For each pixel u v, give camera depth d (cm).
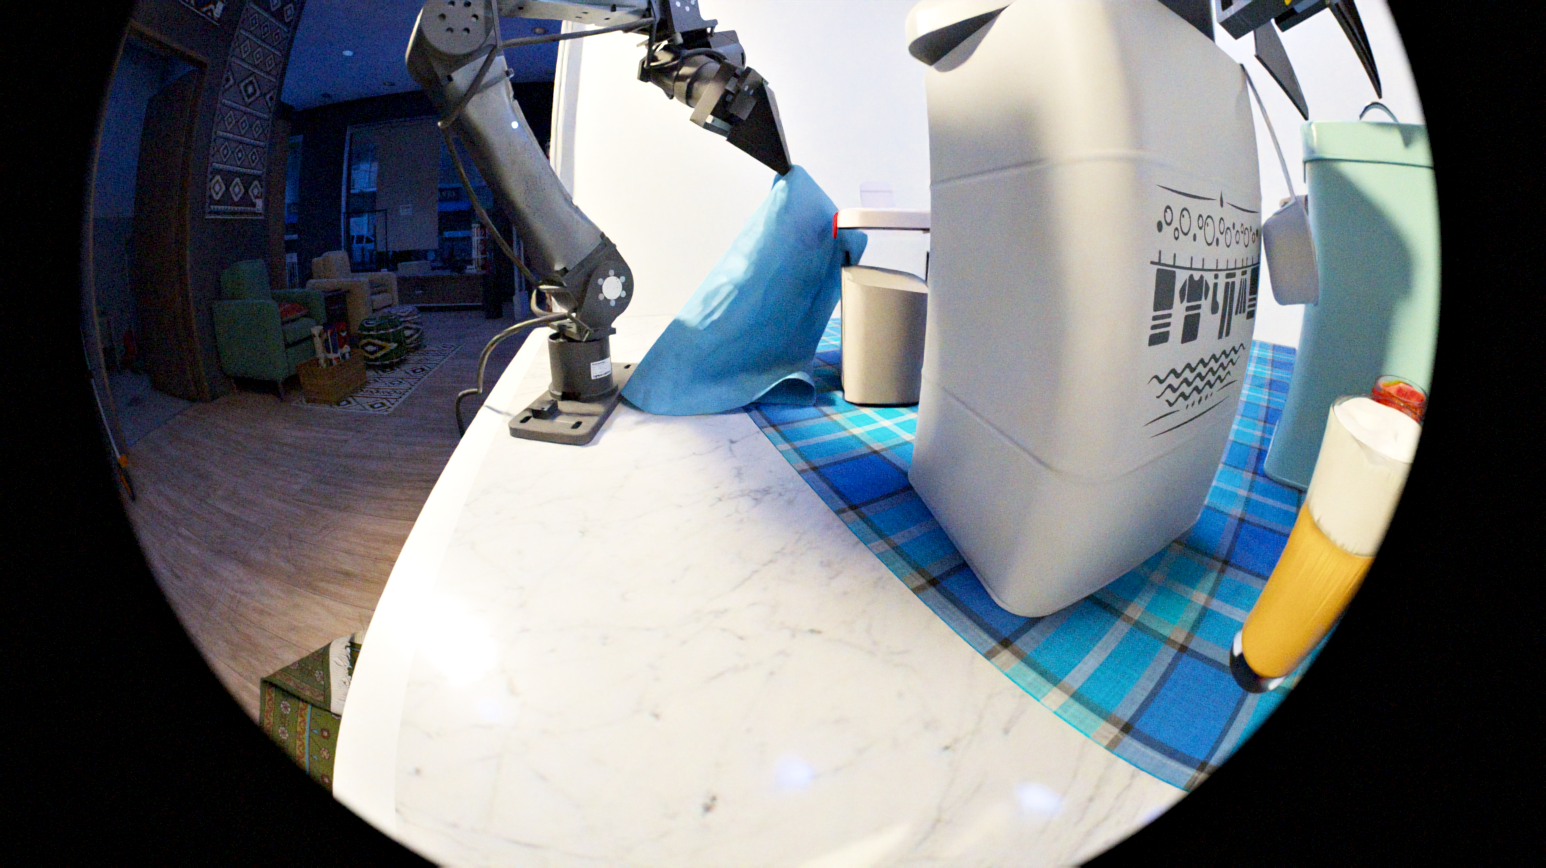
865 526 20.0
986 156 16.8
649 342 60.2
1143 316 9.7
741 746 7.2
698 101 42.5
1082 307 11.2
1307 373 9.2
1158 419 10.2
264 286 137.7
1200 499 11.5
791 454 28.8
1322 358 8.0
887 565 16.6
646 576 16.1
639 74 43.2
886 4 93.5
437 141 443.4
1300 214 7.4
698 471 26.5
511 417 32.0
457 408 33.8
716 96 38.7
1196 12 10.1
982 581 14.0
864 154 93.7
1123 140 9.6
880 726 7.7
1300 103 8.3
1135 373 9.9
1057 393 12.0
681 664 11.0
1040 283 13.4
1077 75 10.5
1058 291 12.4
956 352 19.8
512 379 42.0
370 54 283.4
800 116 87.4
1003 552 13.3
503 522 18.2
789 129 86.7
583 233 34.2
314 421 118.3
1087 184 10.8
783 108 85.9
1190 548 10.2
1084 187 10.9
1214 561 8.2
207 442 52.7
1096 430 10.5
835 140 90.8
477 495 20.1
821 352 55.3
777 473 26.3
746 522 21.0
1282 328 30.8
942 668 9.9
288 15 126.7
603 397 35.8
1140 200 9.5
